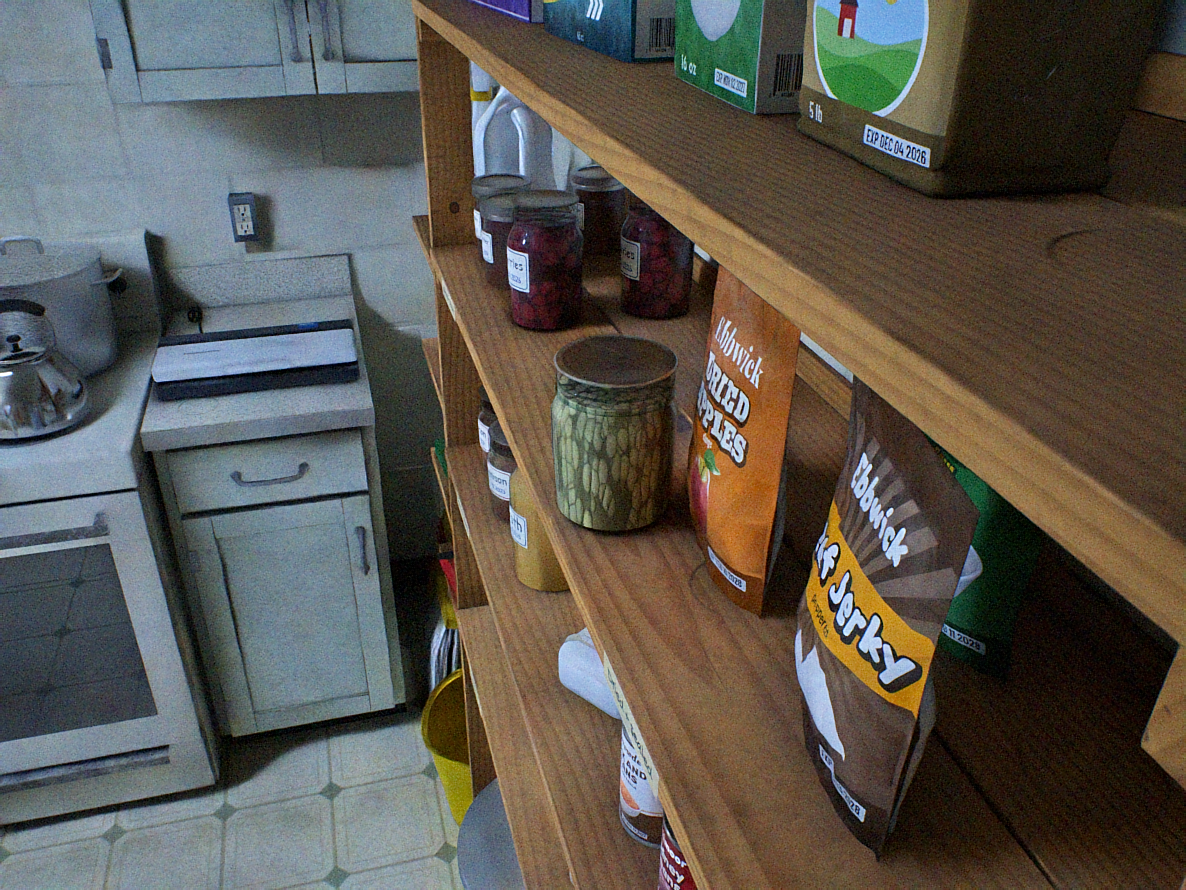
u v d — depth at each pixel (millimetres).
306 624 2084
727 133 450
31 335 1833
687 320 1043
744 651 583
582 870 794
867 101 378
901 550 410
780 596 629
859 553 443
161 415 1796
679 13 573
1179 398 210
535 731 927
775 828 471
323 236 2279
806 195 355
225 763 2237
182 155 2115
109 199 2118
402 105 2186
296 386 1905
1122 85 340
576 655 944
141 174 2115
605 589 635
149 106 2053
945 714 538
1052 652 582
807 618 484
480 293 1114
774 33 469
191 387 1838
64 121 2024
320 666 2146
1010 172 350
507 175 1198
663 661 575
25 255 1872
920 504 408
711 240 345
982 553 537
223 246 2230
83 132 2043
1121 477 181
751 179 375
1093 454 189
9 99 1979
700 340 996
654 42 639
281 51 1794
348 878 1974
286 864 2002
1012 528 520
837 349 268
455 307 1080
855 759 450
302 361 1872
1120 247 303
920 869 451
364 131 2191
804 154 413
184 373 1822
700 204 351
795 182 372
